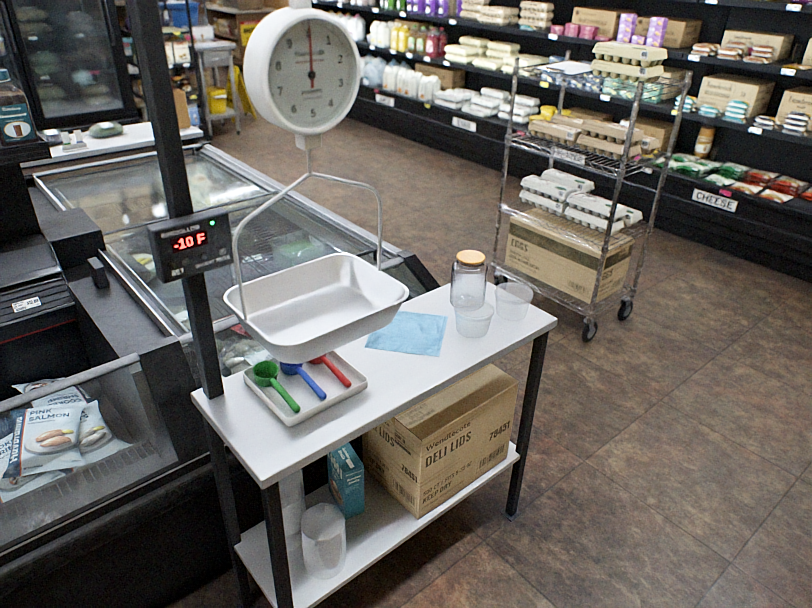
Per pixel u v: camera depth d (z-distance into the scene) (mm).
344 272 1472
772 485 2390
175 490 1614
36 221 2042
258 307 1358
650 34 4388
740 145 4608
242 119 7009
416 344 1658
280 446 1317
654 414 2738
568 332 3302
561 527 2196
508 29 5304
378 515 1839
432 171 5568
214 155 3117
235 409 1417
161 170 1167
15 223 2003
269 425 1373
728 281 3849
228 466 1701
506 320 1777
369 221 4547
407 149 6139
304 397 1455
